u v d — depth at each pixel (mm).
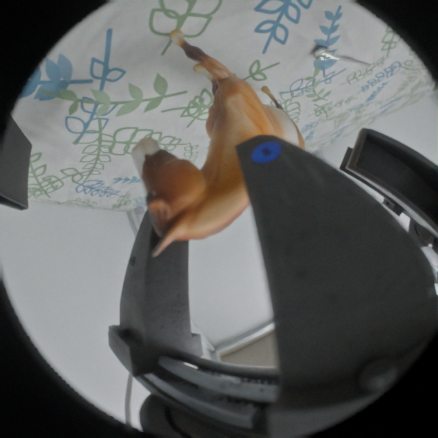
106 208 330
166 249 59
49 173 76
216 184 55
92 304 140
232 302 624
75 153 94
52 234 107
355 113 279
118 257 322
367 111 263
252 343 1149
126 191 306
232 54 81
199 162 363
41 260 66
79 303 110
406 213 57
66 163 93
